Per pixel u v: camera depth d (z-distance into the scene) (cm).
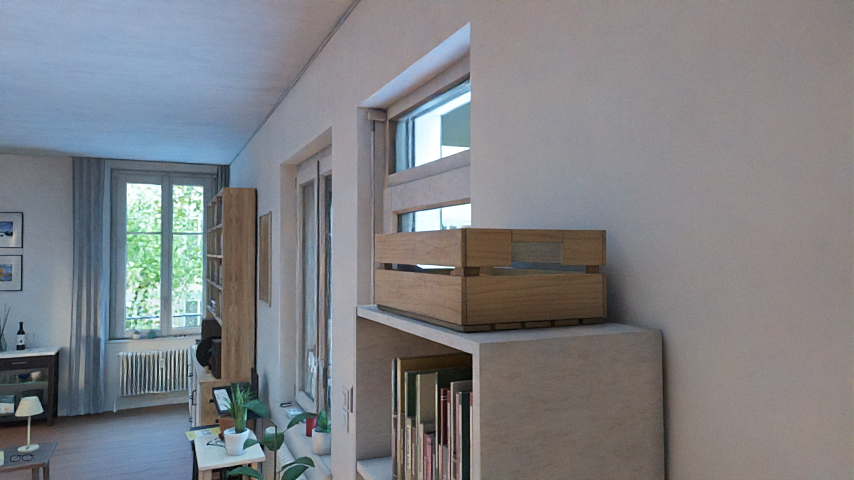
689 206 89.8
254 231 504.1
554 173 120.7
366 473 123.1
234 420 348.6
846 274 69.6
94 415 661.8
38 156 658.5
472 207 152.7
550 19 122.5
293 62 328.8
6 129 515.6
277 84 372.3
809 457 73.4
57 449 551.1
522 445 81.5
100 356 664.5
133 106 430.8
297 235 403.3
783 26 76.8
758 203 79.6
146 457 526.3
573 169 115.1
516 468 81.0
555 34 120.9
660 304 94.8
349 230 254.6
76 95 401.4
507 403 80.7
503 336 85.2
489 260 90.3
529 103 129.2
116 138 553.9
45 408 634.5
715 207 85.6
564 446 84.4
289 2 249.7
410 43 192.4
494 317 90.5
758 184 79.6
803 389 74.0
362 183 246.5
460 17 159.9
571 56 116.1
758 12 80.0
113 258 696.5
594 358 87.0
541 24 125.4
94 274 662.9
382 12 217.4
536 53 127.0
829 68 71.6
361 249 245.7
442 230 94.3
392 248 115.0
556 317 95.3
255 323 512.3
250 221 502.9
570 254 96.7
